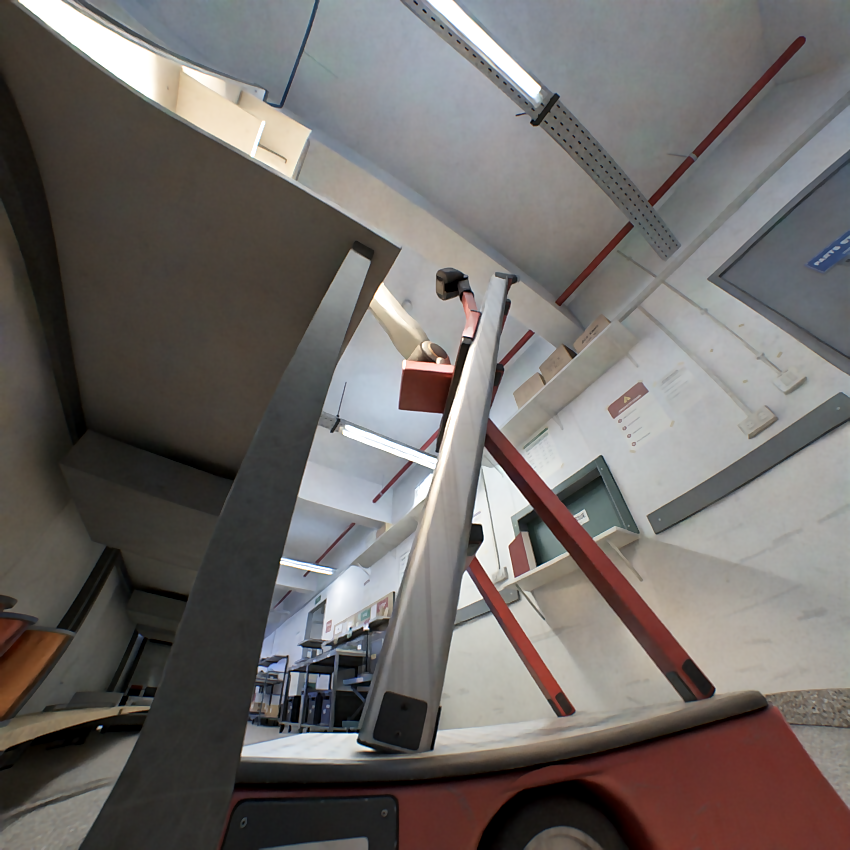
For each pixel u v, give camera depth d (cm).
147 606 171.4
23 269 51.6
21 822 75.8
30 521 78.2
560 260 274.4
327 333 33.3
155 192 46.4
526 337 289.0
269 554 17.0
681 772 22.4
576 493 232.4
